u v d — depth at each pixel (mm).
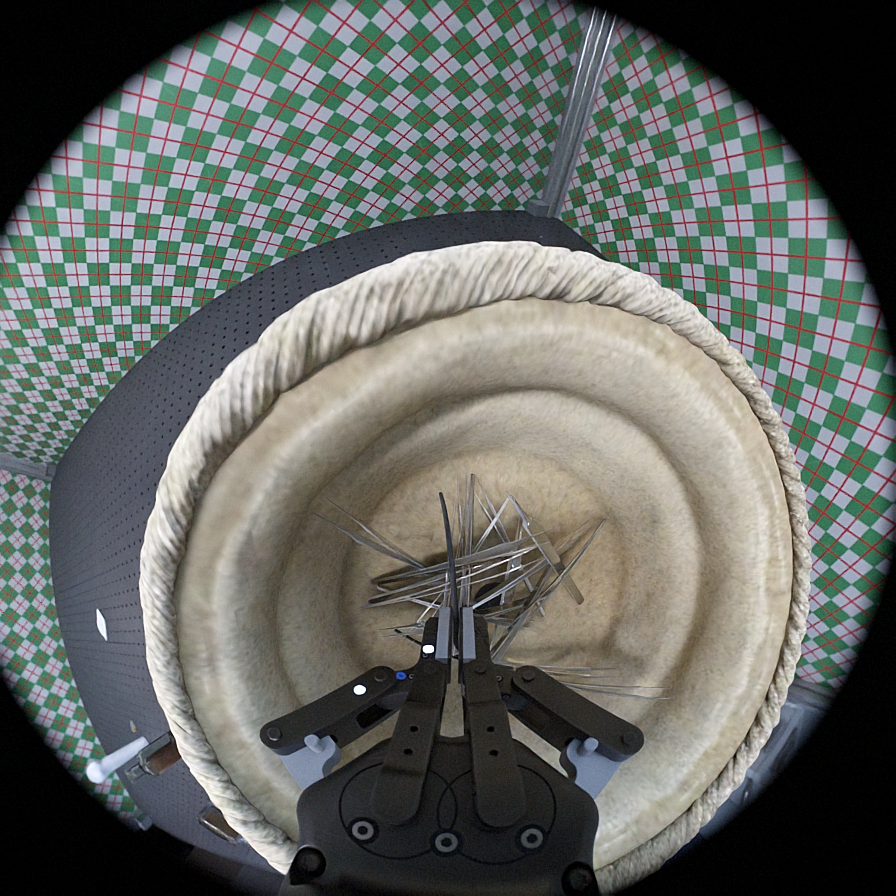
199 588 55
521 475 242
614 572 205
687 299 255
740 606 58
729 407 65
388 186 317
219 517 60
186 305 337
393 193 335
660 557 147
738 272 131
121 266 162
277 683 79
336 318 56
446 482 243
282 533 88
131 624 196
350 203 328
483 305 72
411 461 187
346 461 105
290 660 109
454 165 296
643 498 159
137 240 152
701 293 219
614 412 136
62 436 265
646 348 78
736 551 72
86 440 300
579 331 81
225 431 53
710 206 107
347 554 208
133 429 296
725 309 188
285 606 119
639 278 58
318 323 55
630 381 95
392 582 209
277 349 54
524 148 259
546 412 157
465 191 363
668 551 138
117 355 289
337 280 350
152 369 332
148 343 336
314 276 357
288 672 103
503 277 63
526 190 371
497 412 160
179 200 151
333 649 153
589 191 295
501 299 71
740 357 51
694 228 158
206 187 163
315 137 175
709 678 53
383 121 181
